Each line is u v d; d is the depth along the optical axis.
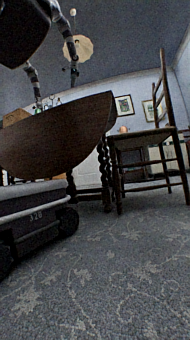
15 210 0.296
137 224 0.492
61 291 0.206
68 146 0.691
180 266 0.219
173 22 1.307
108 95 0.627
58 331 0.130
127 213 0.652
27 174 0.775
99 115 0.642
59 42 1.570
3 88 2.296
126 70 2.370
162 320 0.127
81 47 1.195
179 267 0.217
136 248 0.328
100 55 1.932
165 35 1.523
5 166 0.839
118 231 0.461
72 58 0.772
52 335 0.124
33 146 0.760
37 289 0.210
